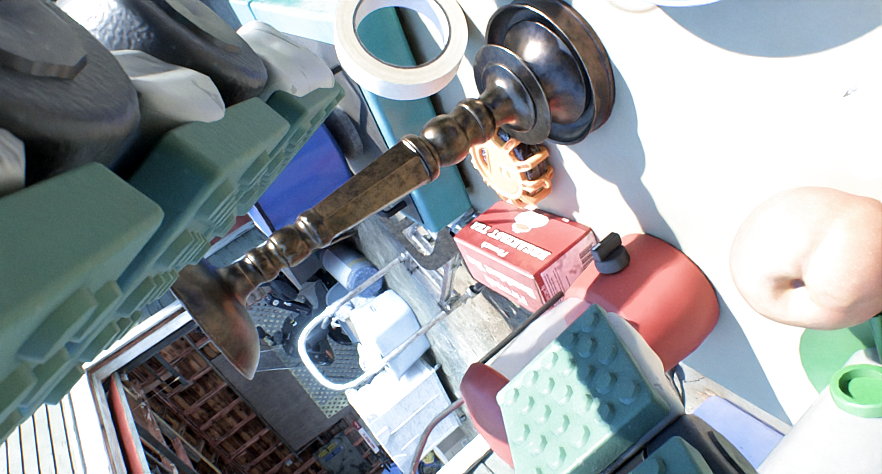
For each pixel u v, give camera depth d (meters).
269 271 0.359
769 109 0.331
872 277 0.276
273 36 0.065
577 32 0.397
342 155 0.651
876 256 0.276
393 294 5.336
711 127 0.371
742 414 1.913
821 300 0.289
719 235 0.426
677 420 0.071
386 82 0.472
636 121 0.422
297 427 9.403
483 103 0.414
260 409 8.875
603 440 0.070
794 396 0.471
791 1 0.285
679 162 0.413
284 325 7.177
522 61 0.400
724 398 2.013
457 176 0.684
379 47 0.572
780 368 0.463
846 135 0.188
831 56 0.286
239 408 8.858
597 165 0.491
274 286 6.492
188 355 7.955
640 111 0.412
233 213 0.067
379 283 5.345
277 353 8.611
